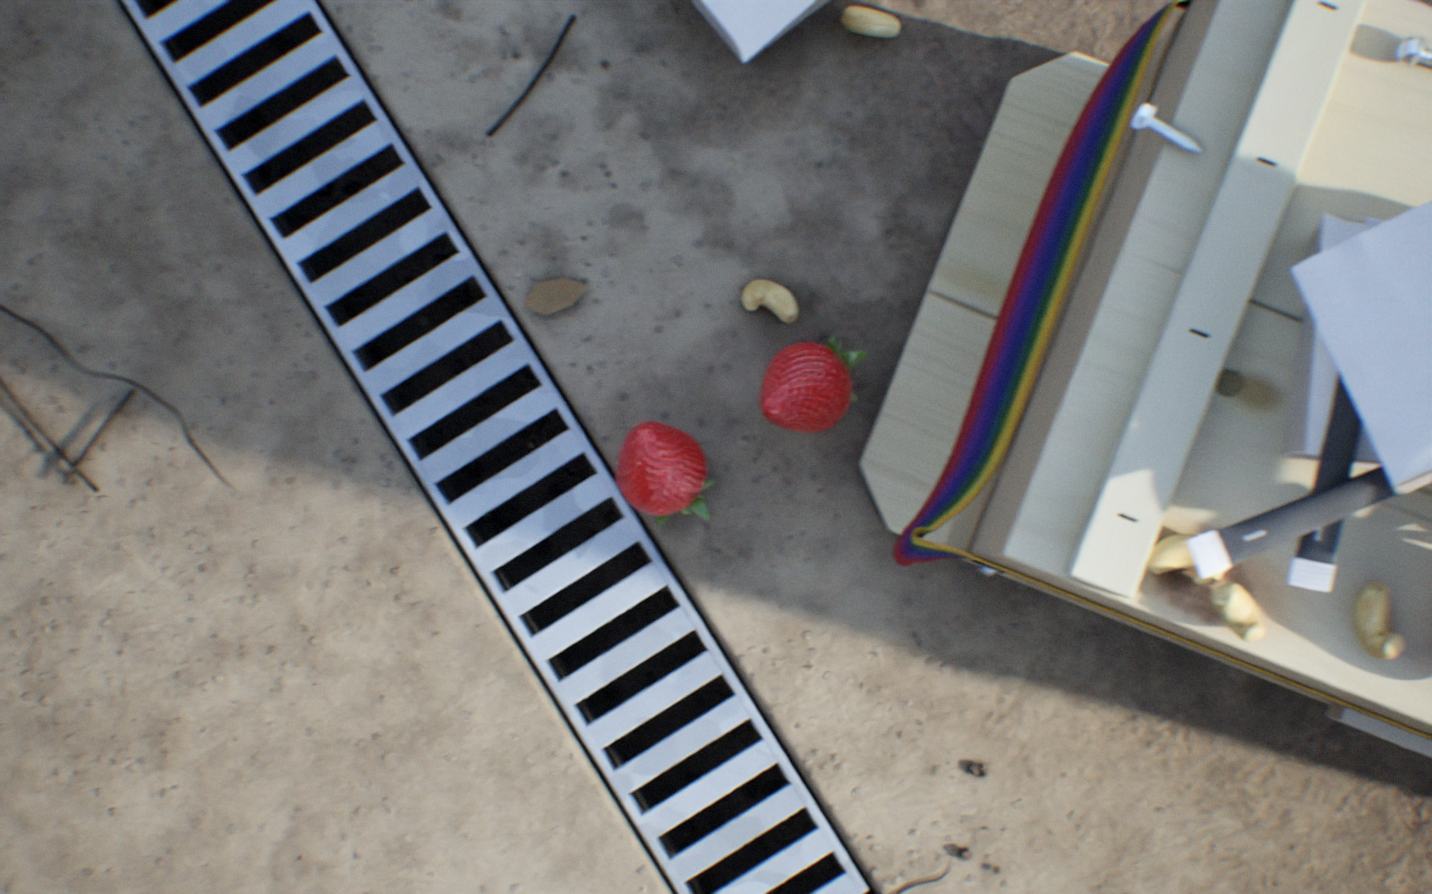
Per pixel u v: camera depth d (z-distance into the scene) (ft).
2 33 3.965
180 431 3.954
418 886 3.941
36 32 3.965
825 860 4.155
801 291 3.957
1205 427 3.016
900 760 3.944
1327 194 3.021
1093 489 3.015
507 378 4.169
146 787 3.944
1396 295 2.781
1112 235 3.242
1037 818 3.943
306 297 4.028
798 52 3.964
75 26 3.965
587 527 4.164
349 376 3.964
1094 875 3.941
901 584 3.949
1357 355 2.793
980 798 3.943
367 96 3.966
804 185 3.960
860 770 3.944
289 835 3.943
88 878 3.942
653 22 3.965
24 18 3.965
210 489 3.952
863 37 3.962
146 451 3.954
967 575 3.949
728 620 3.948
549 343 3.956
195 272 3.958
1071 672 3.947
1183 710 3.946
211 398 3.955
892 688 3.946
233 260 3.959
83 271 3.958
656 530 3.952
